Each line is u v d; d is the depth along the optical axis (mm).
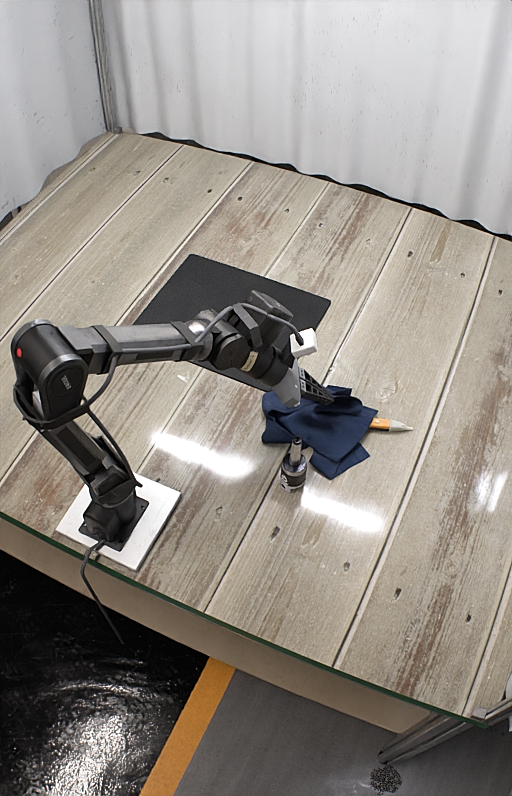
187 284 1419
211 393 1263
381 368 1300
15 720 1604
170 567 1068
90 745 1578
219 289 1411
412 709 1426
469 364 1310
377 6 1235
